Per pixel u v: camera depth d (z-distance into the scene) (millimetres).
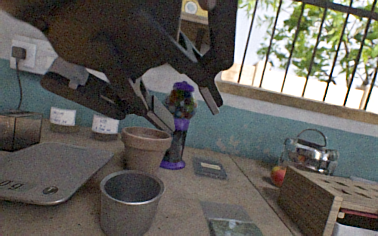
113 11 85
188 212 294
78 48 96
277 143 730
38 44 627
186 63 106
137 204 206
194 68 115
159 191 255
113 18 87
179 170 459
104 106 131
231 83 699
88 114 700
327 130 729
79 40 93
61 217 229
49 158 343
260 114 715
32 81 681
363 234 278
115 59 96
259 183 483
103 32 92
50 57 628
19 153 338
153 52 104
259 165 658
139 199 283
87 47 88
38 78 680
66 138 521
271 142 729
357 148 740
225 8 90
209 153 680
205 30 539
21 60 623
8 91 683
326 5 784
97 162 368
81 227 220
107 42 91
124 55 103
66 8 81
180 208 300
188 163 524
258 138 726
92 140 551
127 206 204
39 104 691
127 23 82
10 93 684
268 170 619
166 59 102
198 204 323
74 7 82
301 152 524
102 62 96
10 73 676
